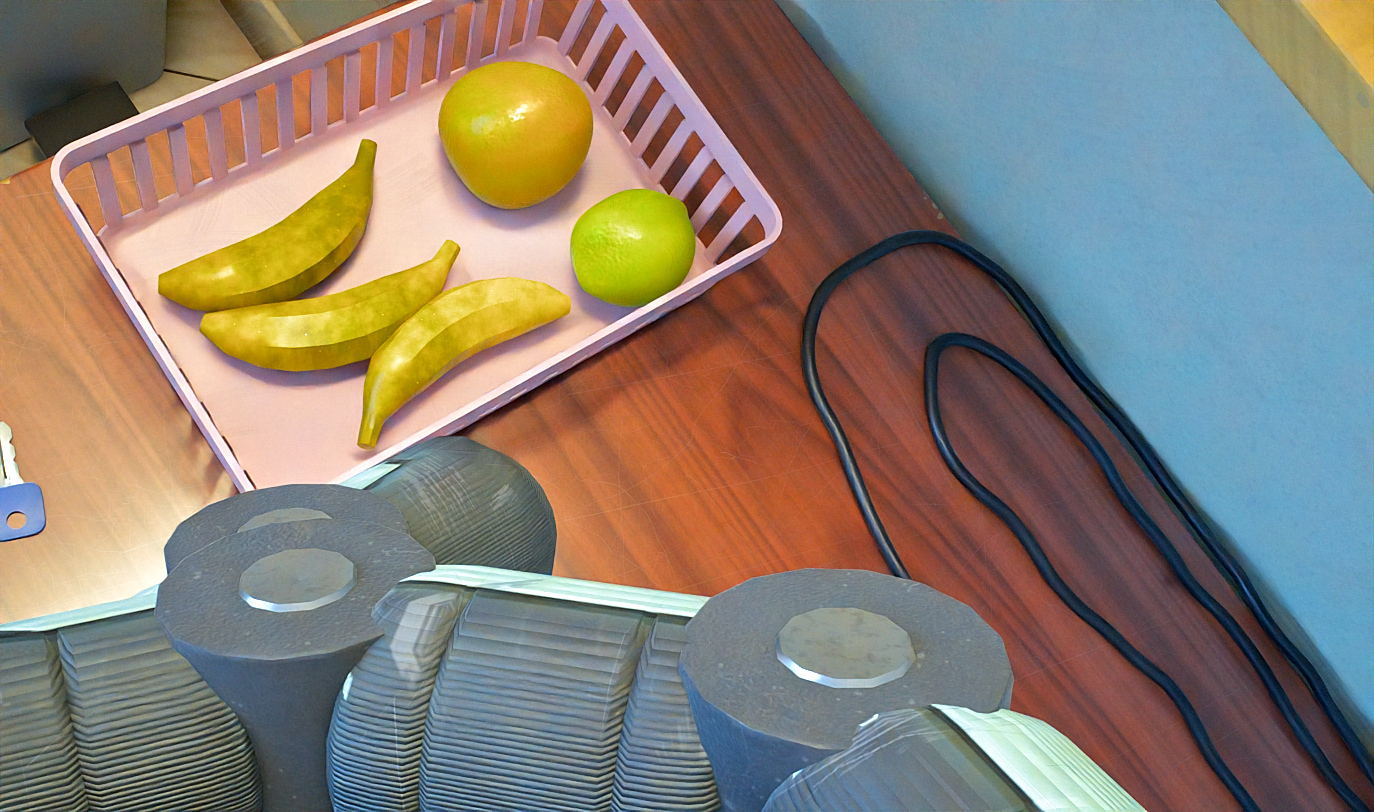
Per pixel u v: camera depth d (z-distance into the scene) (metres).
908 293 0.725
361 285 0.610
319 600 0.102
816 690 0.092
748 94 0.739
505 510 0.156
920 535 0.679
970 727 0.087
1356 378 0.620
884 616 0.100
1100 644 0.688
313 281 0.613
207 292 0.587
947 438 0.695
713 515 0.651
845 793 0.084
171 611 0.101
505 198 0.642
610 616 0.100
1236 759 0.688
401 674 0.097
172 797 0.096
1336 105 0.346
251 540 0.111
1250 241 0.628
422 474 0.154
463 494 0.154
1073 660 0.680
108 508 0.572
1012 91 0.694
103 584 0.562
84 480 0.573
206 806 0.097
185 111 0.574
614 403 0.655
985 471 0.702
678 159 0.712
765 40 0.754
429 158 0.667
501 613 0.100
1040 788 0.082
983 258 0.738
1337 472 0.657
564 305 0.639
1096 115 0.660
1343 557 0.681
